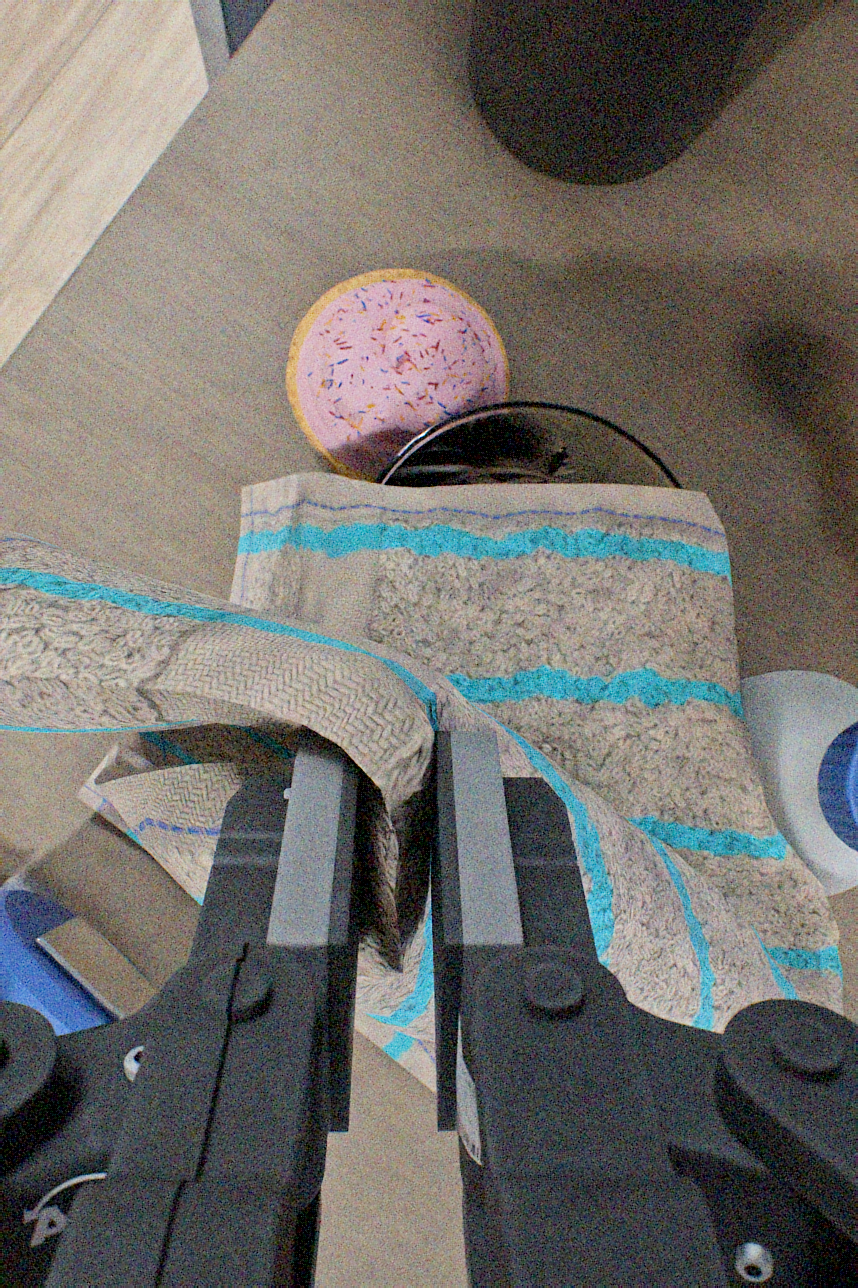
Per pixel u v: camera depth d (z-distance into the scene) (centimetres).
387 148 36.2
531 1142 7.7
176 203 35.4
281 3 36.4
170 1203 6.7
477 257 36.0
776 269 36.8
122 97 129.0
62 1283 6.2
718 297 36.5
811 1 37.9
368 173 36.0
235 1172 7.4
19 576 13.9
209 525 34.5
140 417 34.7
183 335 35.0
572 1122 7.9
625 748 24.6
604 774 24.8
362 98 36.3
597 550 25.6
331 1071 10.2
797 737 24.9
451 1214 32.9
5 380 34.5
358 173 36.0
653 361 36.1
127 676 12.3
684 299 36.4
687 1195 6.9
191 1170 7.4
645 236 36.5
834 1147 7.8
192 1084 8.1
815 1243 8.5
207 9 71.7
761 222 36.9
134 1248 6.4
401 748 11.7
